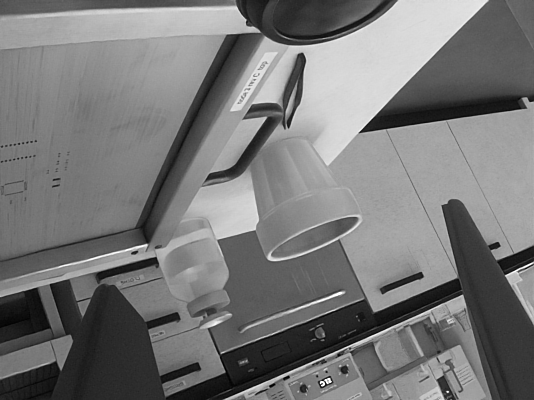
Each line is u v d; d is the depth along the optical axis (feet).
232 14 0.872
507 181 9.824
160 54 0.954
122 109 1.038
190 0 0.810
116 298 0.278
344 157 7.905
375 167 8.173
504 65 9.471
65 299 5.427
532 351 0.222
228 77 1.081
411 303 7.574
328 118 1.882
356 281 7.170
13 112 0.855
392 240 7.800
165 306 5.554
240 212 2.290
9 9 0.616
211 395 5.483
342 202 1.823
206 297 2.011
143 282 5.513
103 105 0.992
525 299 12.333
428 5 1.515
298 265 6.760
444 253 8.269
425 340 10.431
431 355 10.364
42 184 1.106
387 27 1.522
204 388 5.470
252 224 2.508
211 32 0.885
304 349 6.336
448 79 8.922
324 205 1.772
